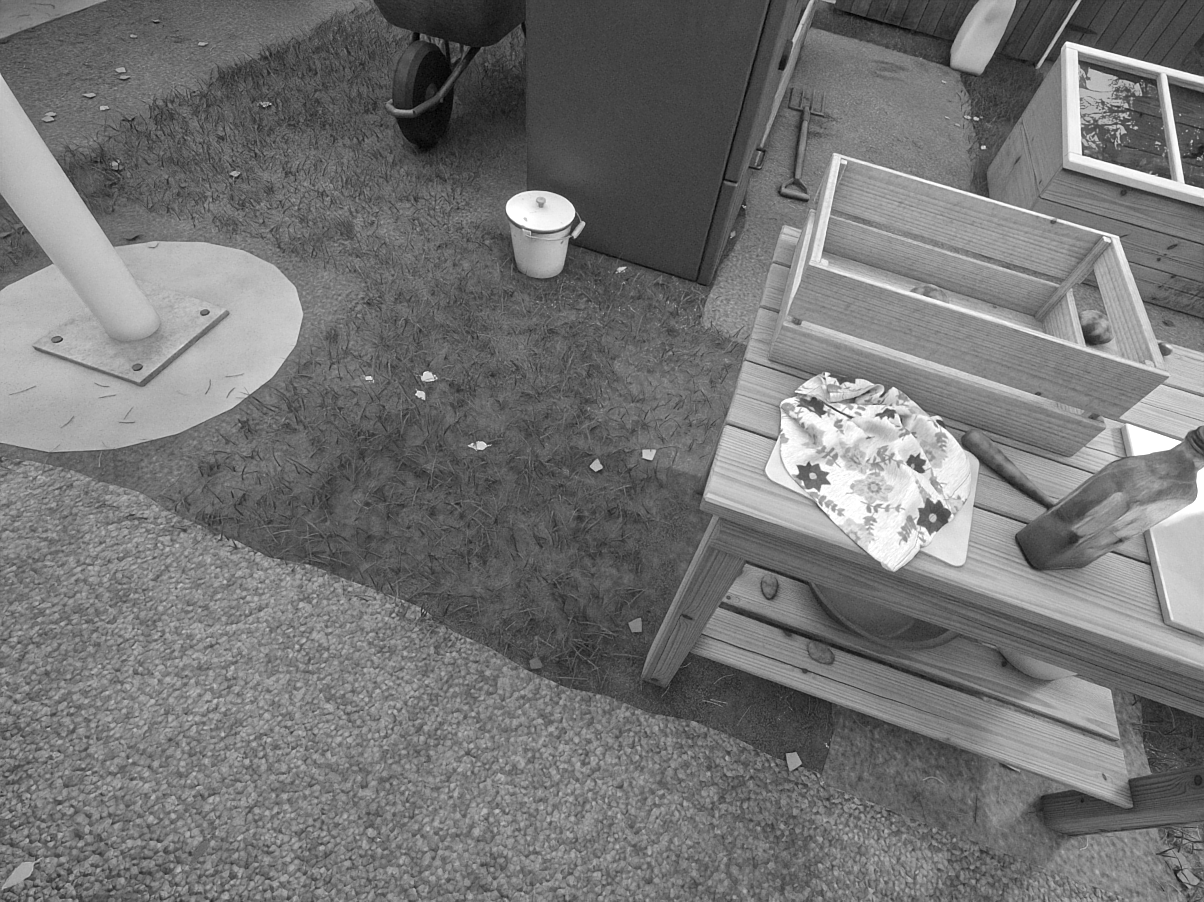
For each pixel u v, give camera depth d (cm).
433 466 152.6
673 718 126.8
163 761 109.6
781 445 73.3
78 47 254.4
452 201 222.7
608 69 170.4
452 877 105.4
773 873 112.5
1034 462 78.4
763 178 268.7
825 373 80.0
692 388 179.4
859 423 73.3
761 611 118.4
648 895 107.8
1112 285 81.0
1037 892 116.8
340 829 107.2
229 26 285.2
